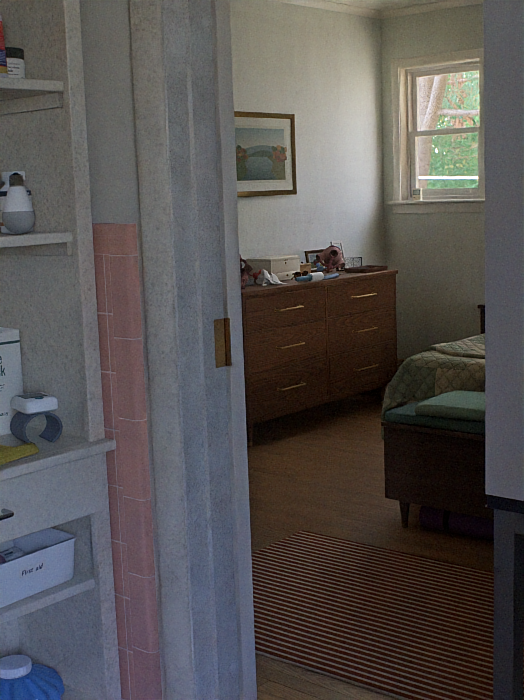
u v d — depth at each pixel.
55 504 1.868
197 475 1.909
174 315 1.841
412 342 6.923
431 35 6.506
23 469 1.793
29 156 1.974
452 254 6.629
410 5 6.502
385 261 6.974
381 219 6.908
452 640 3.031
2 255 2.075
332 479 4.778
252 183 5.888
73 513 1.901
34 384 2.064
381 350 6.210
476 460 3.763
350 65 6.529
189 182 1.838
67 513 1.890
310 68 6.233
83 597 2.057
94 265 1.938
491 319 2.018
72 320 1.957
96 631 2.045
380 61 6.770
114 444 1.947
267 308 5.393
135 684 2.034
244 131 5.804
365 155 6.720
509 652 2.113
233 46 5.715
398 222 6.863
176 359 1.853
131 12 1.773
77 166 1.873
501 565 2.098
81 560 2.044
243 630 2.039
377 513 4.259
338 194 6.533
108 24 1.852
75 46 1.849
